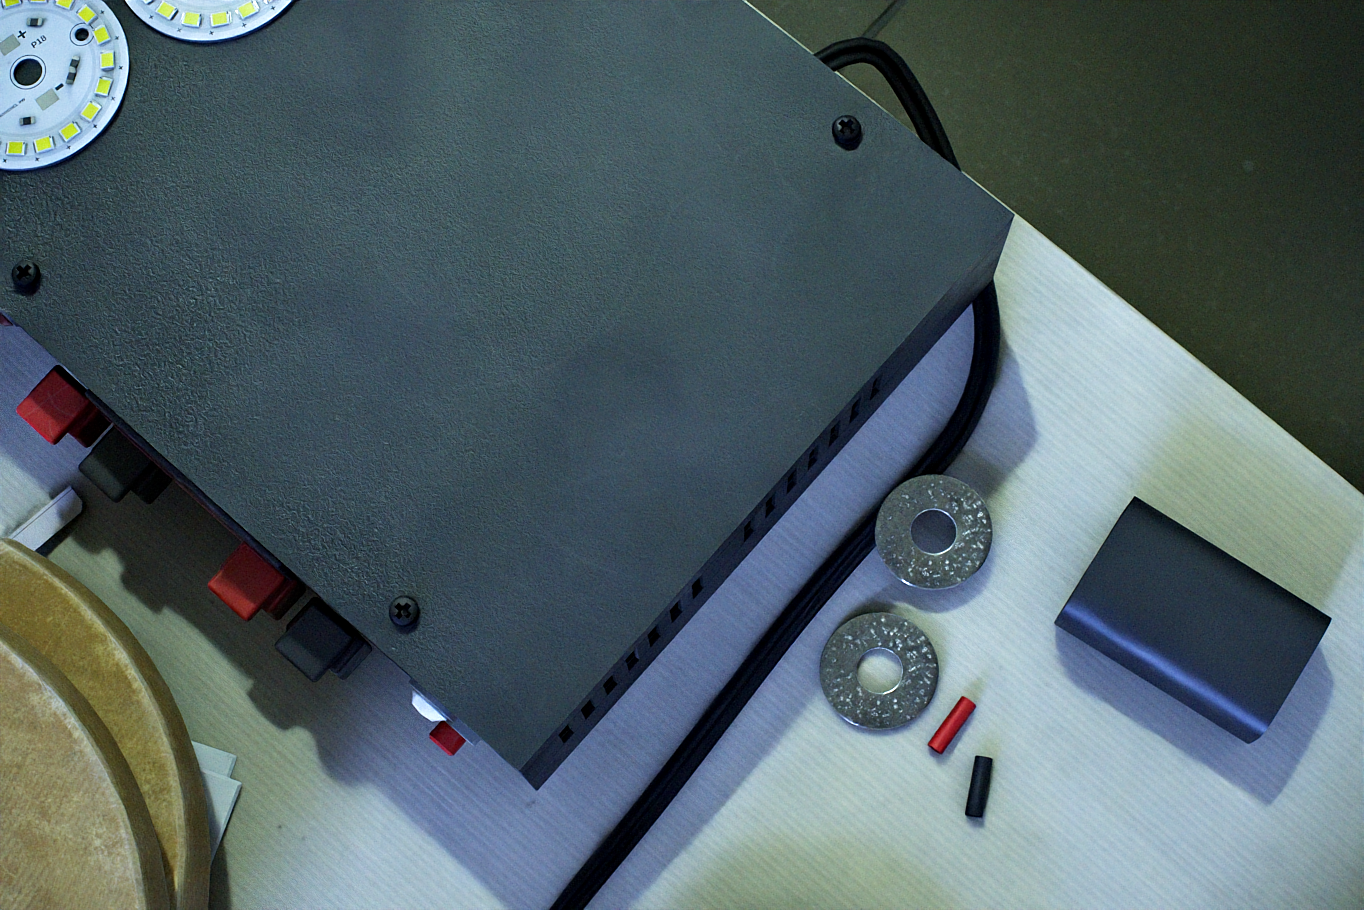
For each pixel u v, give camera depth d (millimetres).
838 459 497
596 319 455
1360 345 1287
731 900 476
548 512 446
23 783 426
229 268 458
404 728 485
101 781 427
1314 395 1281
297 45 469
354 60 468
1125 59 1328
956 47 1331
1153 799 480
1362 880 475
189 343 455
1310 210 1306
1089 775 481
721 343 454
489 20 470
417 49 469
